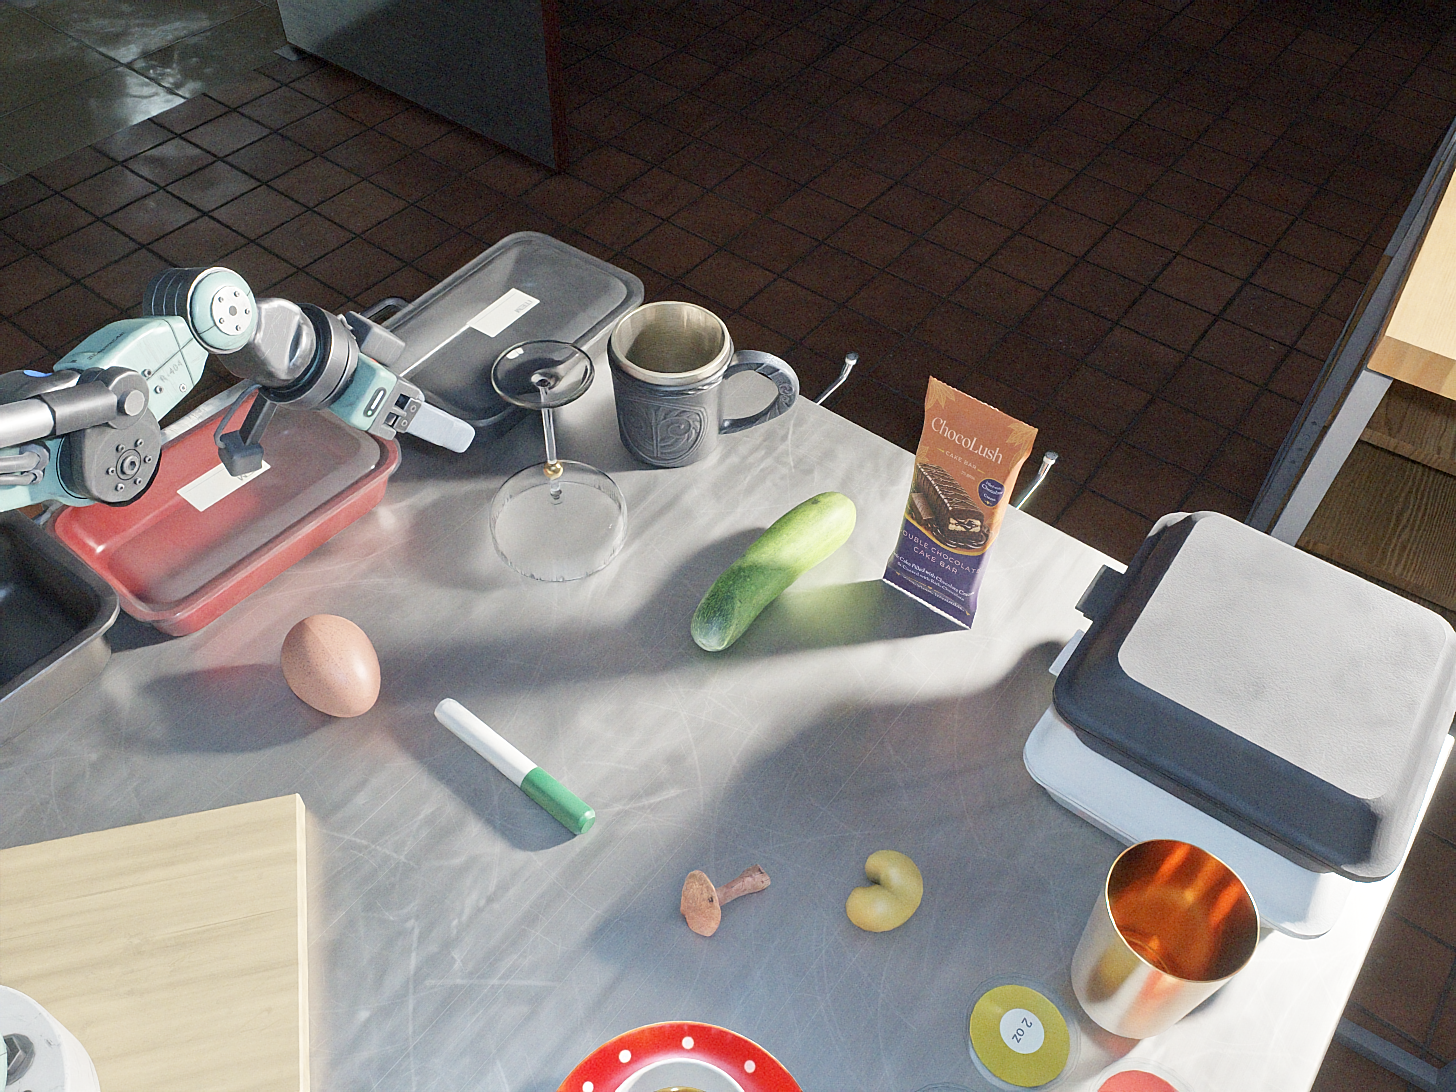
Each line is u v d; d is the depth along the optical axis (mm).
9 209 2649
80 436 496
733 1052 659
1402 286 988
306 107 2970
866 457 994
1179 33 3372
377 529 926
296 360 628
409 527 928
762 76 3140
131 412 497
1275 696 671
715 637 833
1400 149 2994
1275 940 729
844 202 2765
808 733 816
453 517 936
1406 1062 1498
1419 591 1723
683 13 3362
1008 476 760
